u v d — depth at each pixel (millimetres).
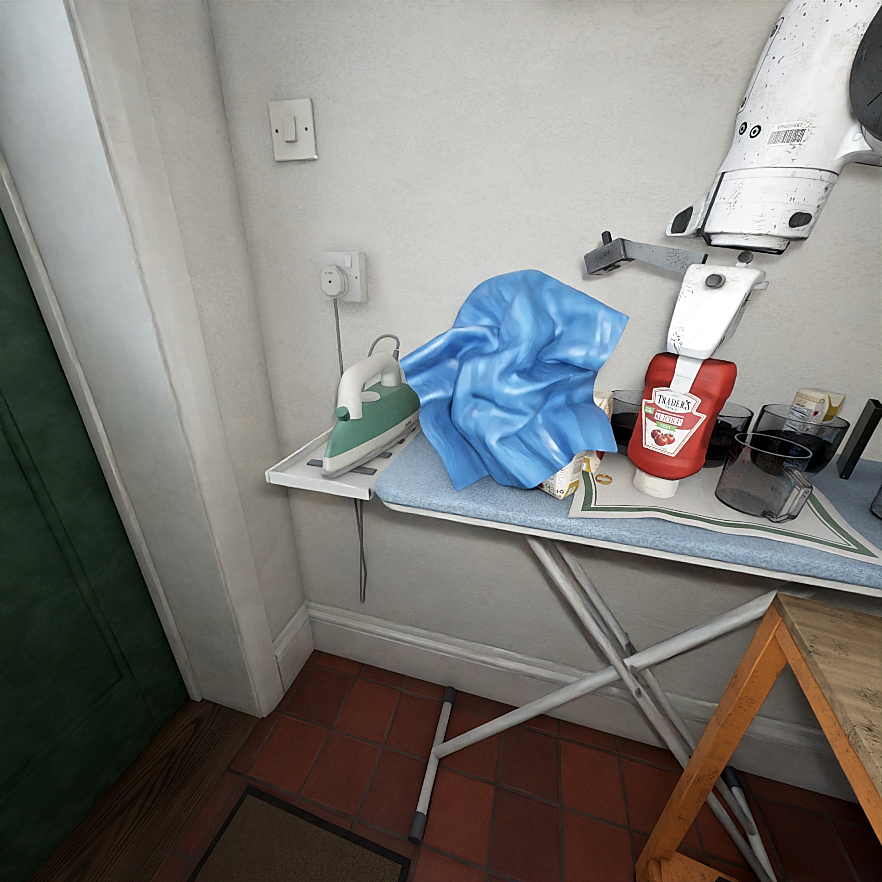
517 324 373
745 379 635
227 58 652
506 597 957
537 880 764
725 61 500
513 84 566
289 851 789
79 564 757
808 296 571
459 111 596
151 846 791
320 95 637
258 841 801
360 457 565
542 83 557
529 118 576
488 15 543
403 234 687
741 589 783
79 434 725
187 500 753
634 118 545
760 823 854
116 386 681
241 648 916
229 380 774
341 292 706
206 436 714
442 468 513
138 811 841
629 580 844
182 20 592
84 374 691
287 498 1017
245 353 807
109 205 544
